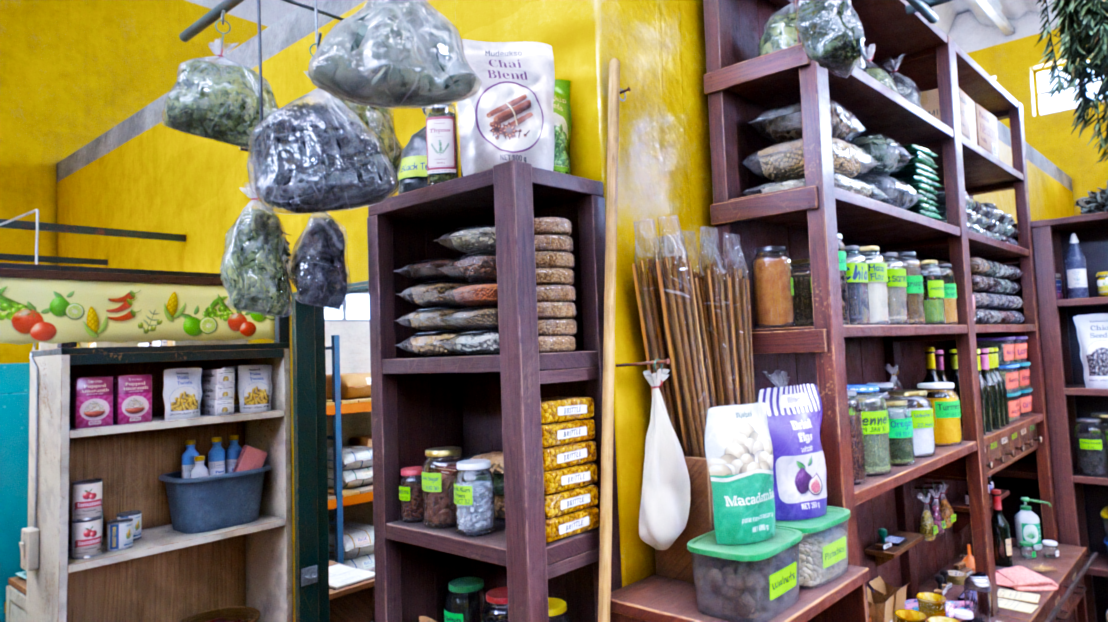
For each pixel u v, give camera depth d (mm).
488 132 1570
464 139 1580
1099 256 3609
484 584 1910
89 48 4839
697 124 2005
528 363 1466
